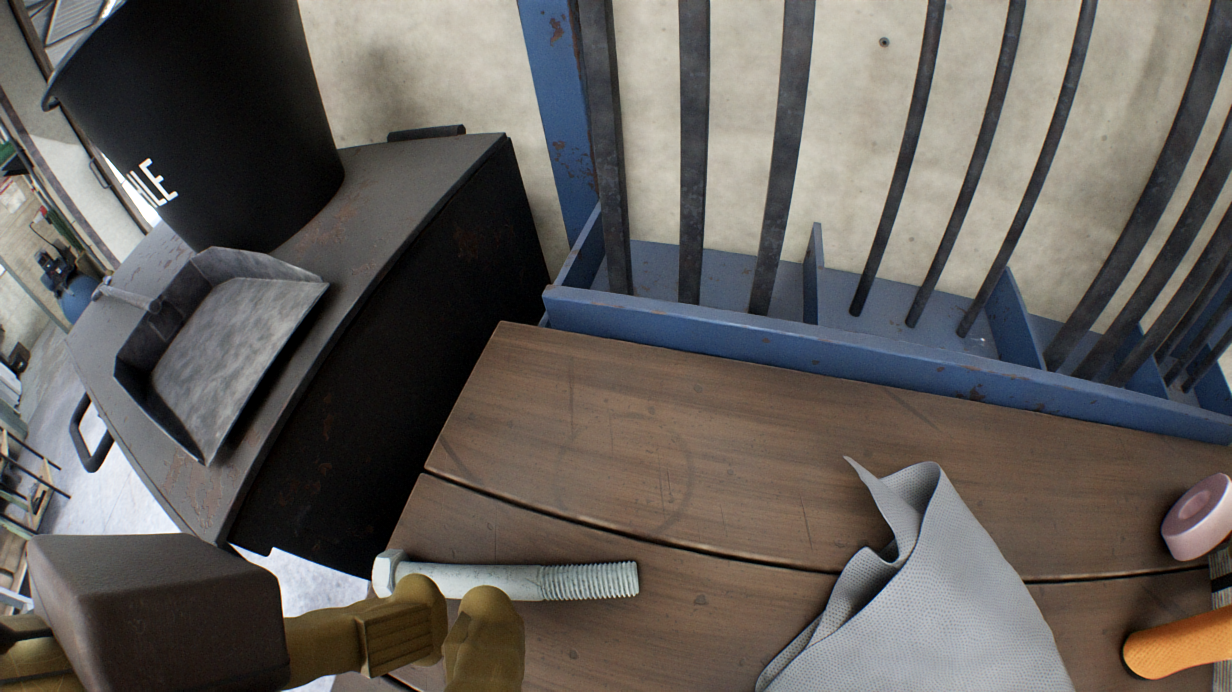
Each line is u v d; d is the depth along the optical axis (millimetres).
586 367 282
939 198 294
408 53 321
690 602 189
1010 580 141
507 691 77
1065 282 287
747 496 219
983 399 231
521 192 349
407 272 238
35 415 1558
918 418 231
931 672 129
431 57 322
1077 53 115
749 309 293
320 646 87
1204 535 85
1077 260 264
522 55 308
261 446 149
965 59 199
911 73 227
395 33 304
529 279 396
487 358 295
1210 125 95
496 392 277
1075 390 190
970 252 318
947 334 289
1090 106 166
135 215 1537
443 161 281
